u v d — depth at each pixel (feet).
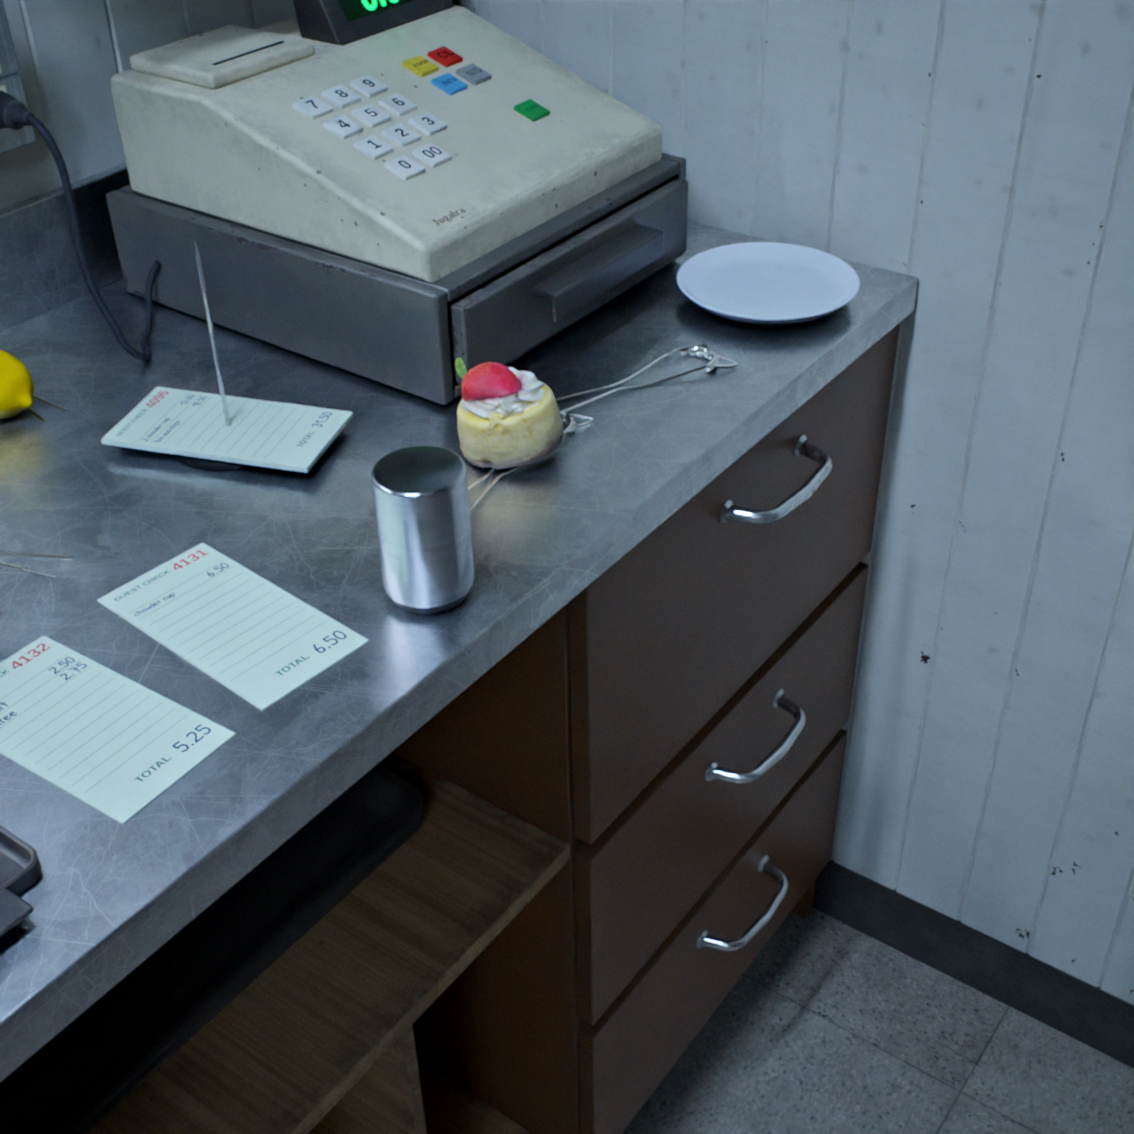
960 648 4.986
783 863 5.363
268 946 3.513
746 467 3.880
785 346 4.006
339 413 3.649
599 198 4.062
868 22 4.086
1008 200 4.097
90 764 2.667
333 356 3.907
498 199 3.777
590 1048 4.405
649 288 4.337
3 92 3.759
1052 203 4.023
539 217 3.900
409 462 2.928
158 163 4.016
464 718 3.919
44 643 2.967
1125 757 4.795
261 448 3.513
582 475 3.471
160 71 3.910
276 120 3.784
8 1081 3.287
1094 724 4.805
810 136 4.370
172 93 3.840
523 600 3.072
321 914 3.634
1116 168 3.874
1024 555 4.645
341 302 3.777
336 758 2.699
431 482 2.867
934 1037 5.601
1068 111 3.873
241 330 4.098
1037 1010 5.625
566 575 3.189
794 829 5.334
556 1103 4.692
